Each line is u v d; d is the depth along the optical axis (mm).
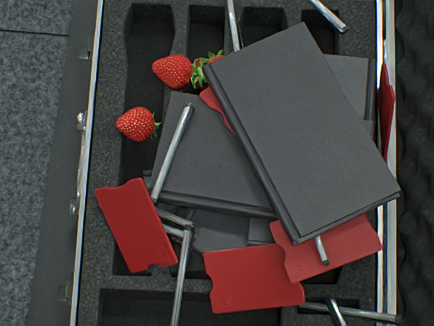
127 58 1156
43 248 1130
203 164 1047
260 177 1008
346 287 1058
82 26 1205
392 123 1102
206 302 1100
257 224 1039
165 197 1042
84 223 1090
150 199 1033
